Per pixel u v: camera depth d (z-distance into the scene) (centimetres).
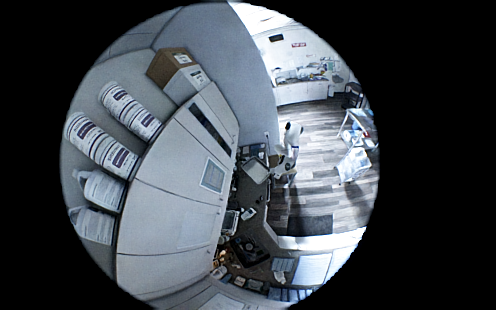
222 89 84.8
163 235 28.6
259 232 83.1
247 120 116.6
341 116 108.0
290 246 62.5
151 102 53.5
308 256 34.3
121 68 22.0
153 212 28.1
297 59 124.1
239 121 121.9
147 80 45.6
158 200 31.2
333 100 135.4
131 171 25.6
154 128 34.7
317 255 28.3
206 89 65.2
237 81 72.7
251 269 57.8
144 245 20.0
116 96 16.9
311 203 111.8
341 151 97.7
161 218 30.4
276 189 171.6
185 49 43.0
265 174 99.5
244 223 99.1
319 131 155.0
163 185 34.3
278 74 211.5
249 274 54.1
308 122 187.0
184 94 63.2
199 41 37.2
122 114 22.5
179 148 43.2
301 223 105.0
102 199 15.0
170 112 70.1
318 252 30.2
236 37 31.5
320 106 172.0
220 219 69.9
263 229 82.8
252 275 51.7
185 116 46.9
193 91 60.1
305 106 214.1
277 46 116.0
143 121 29.9
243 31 25.0
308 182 134.2
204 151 59.0
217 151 71.8
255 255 77.3
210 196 59.8
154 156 32.1
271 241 69.4
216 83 79.2
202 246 45.9
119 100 18.7
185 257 33.4
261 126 118.6
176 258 29.0
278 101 273.2
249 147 160.3
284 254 52.2
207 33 29.8
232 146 96.7
